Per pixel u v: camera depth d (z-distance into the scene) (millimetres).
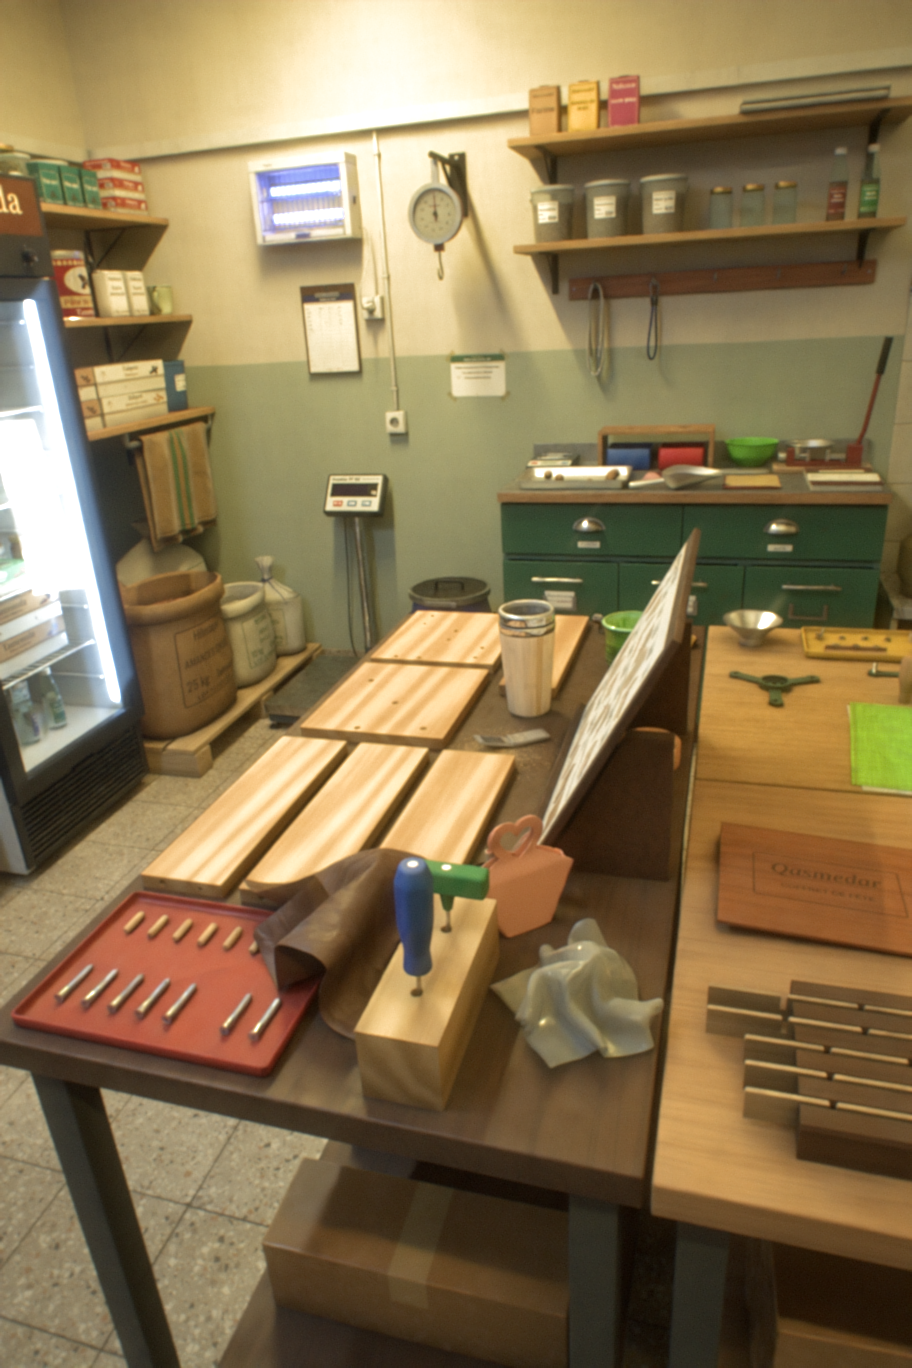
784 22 2689
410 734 1323
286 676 3688
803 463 2909
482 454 3472
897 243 2827
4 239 2275
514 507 2930
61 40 3285
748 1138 679
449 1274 1070
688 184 2926
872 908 906
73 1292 1458
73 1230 1561
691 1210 649
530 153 2901
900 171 2752
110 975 878
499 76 2959
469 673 1531
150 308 3625
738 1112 702
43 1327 1408
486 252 3184
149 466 3325
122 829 2814
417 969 725
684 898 956
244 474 3796
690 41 2774
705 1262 708
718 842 1050
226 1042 795
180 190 3405
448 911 814
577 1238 729
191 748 3073
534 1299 1037
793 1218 624
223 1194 1612
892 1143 631
